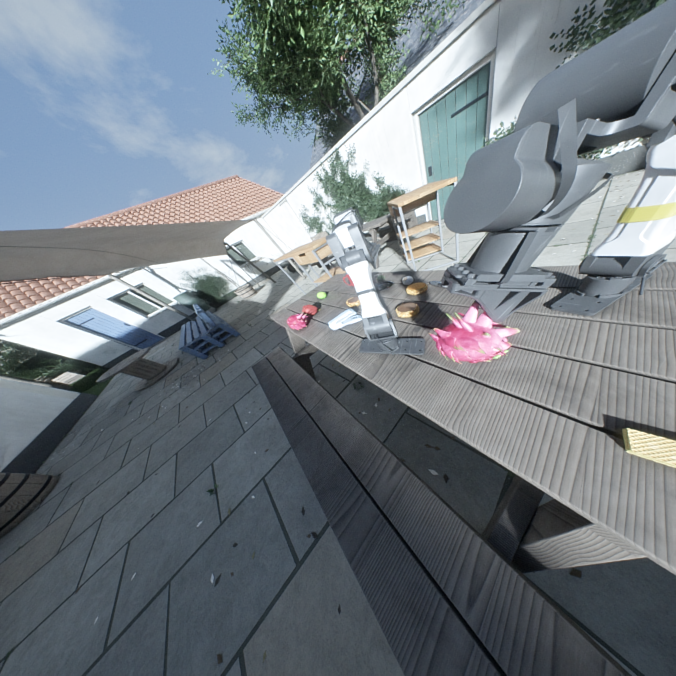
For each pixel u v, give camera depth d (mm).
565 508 302
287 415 807
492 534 377
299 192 4879
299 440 687
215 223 2756
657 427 228
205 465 1252
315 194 4656
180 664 626
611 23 1499
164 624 719
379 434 950
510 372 348
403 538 411
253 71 3023
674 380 256
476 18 1802
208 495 1070
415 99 2458
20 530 1500
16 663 813
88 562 1047
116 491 1403
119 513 1229
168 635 691
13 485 1634
